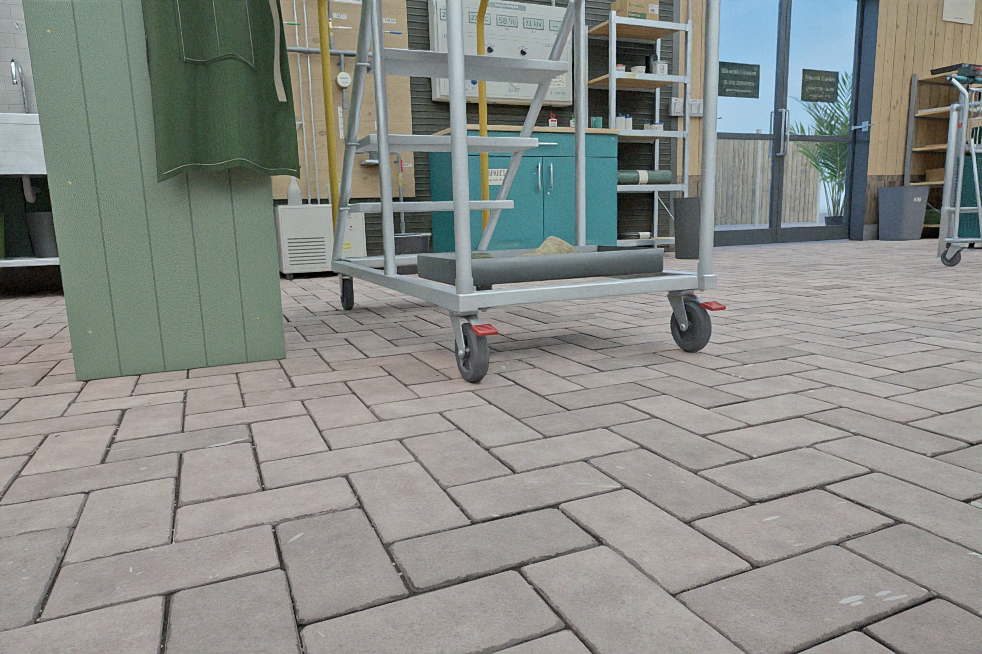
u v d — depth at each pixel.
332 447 0.984
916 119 6.554
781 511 0.732
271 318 1.607
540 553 0.657
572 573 0.616
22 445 1.033
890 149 6.464
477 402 1.198
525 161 4.240
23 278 3.715
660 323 1.994
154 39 1.354
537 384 1.313
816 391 1.205
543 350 1.661
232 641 0.530
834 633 0.521
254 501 0.799
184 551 0.680
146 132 1.441
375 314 2.378
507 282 1.451
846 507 0.738
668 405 1.143
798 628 0.525
